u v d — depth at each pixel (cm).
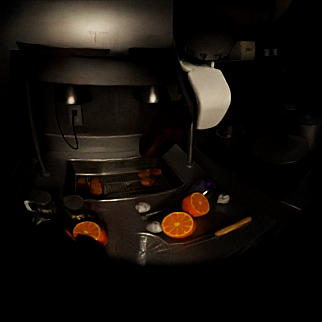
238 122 102.4
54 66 46.3
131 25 94.4
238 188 50.9
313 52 186.0
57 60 47.0
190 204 34.8
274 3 12.6
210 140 92.2
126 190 55.6
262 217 26.9
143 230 27.0
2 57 62.1
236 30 20.9
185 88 29.2
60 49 47.1
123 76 55.1
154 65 59.8
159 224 28.3
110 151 77.3
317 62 191.5
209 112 22.0
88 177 59.8
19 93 64.0
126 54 91.4
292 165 39.5
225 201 38.3
